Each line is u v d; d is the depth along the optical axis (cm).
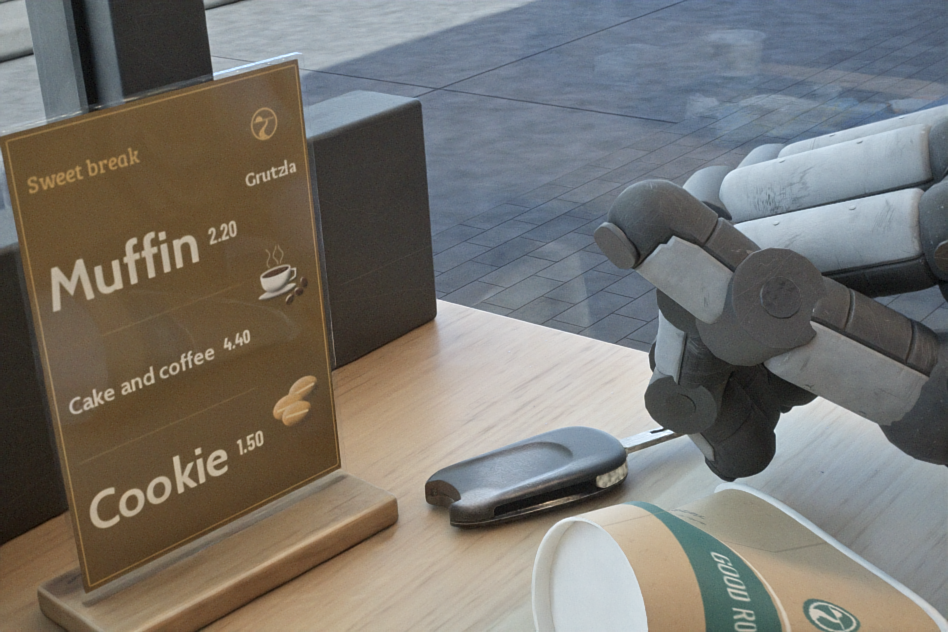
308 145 61.1
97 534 47.0
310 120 63.7
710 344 44.1
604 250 43.5
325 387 52.4
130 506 47.6
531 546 51.2
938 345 42.8
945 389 42.2
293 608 48.6
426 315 69.3
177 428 48.2
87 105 63.4
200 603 47.4
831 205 45.4
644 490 54.2
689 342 47.8
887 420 43.3
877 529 50.9
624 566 41.2
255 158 47.8
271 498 51.8
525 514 52.5
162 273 46.3
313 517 51.5
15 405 52.5
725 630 40.5
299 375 51.4
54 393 44.6
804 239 44.6
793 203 47.7
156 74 63.4
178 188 46.0
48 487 54.4
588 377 63.3
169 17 63.4
